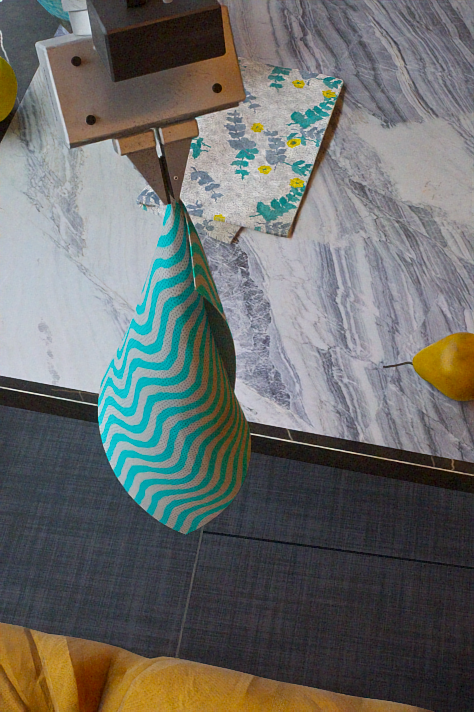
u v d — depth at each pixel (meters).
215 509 1.090
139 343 0.974
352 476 2.154
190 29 0.745
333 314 1.386
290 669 1.946
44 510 2.114
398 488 2.139
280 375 1.337
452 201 1.488
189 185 1.490
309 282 1.414
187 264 0.917
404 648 1.967
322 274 1.421
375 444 1.285
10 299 1.399
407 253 1.439
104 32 0.732
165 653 1.962
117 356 1.034
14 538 2.083
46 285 1.411
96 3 0.754
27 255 1.438
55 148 1.542
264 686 1.413
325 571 2.046
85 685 1.411
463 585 2.031
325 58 1.641
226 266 1.428
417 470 1.277
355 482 2.146
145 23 0.735
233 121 1.550
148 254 1.439
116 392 1.035
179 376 0.971
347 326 1.376
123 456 1.062
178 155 0.870
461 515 2.108
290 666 1.949
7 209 1.481
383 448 1.283
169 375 0.972
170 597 2.019
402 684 1.931
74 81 0.824
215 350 0.988
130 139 0.857
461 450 1.280
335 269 1.425
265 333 1.370
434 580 2.036
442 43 1.659
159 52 0.748
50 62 0.818
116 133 0.855
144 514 2.110
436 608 2.007
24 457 2.177
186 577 2.040
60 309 1.391
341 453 1.284
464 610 2.005
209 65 0.842
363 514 2.109
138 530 2.091
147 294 0.946
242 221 1.458
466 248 1.444
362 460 1.285
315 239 1.452
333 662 1.953
